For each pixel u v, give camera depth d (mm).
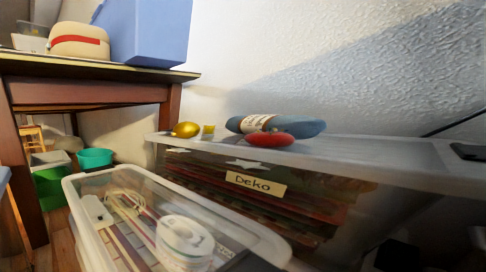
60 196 664
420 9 229
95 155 1023
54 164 1034
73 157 1515
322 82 317
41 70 314
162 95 545
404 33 241
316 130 238
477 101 211
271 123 272
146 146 873
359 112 289
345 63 290
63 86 388
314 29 311
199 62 520
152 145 826
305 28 320
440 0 217
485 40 201
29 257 451
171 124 585
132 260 185
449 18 215
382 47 258
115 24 346
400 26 243
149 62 360
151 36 312
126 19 311
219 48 461
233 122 345
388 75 259
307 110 342
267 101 395
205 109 538
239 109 451
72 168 1117
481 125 212
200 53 511
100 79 421
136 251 199
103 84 434
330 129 321
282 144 214
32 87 358
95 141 1600
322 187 205
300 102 348
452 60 219
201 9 480
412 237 271
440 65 225
